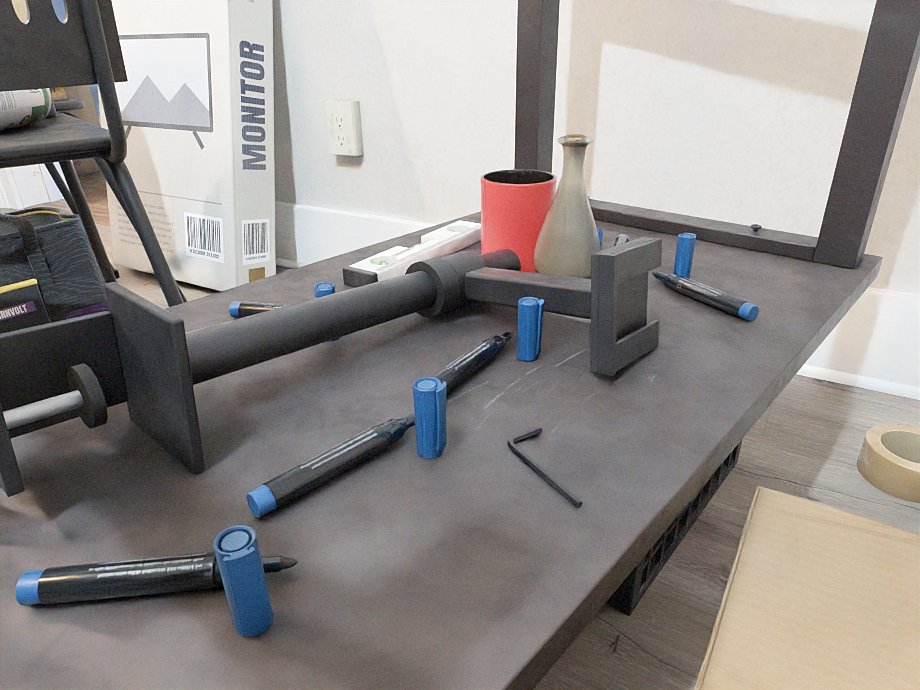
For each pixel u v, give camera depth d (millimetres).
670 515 360
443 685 252
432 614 283
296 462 386
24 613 287
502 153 1233
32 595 283
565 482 365
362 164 1417
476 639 271
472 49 1180
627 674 583
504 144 1223
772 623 340
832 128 944
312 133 1454
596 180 1159
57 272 1209
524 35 848
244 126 1324
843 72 911
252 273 1427
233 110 1292
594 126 1122
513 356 509
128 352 394
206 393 464
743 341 526
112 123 652
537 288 512
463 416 430
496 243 666
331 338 481
